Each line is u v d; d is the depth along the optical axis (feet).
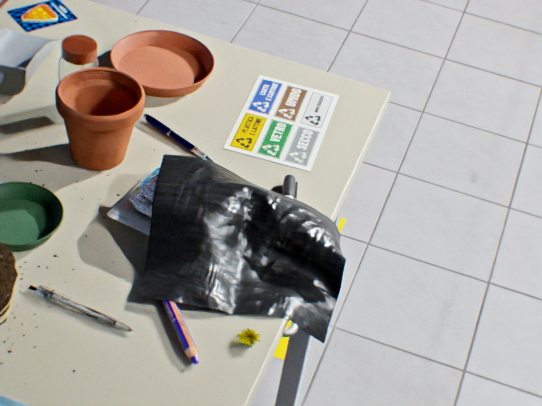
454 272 8.914
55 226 4.786
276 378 7.866
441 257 9.020
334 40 11.203
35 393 4.163
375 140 10.062
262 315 4.603
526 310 8.691
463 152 10.096
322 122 5.627
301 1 11.674
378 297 8.592
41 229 4.795
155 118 5.418
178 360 4.368
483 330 8.472
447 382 8.041
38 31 5.912
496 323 8.545
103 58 5.805
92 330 4.426
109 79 5.161
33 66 5.461
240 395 4.279
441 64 11.133
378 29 11.460
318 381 7.895
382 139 10.087
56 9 6.086
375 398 7.846
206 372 4.342
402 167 9.822
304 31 11.255
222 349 4.439
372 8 11.753
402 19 11.665
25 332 4.375
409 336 8.330
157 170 5.094
